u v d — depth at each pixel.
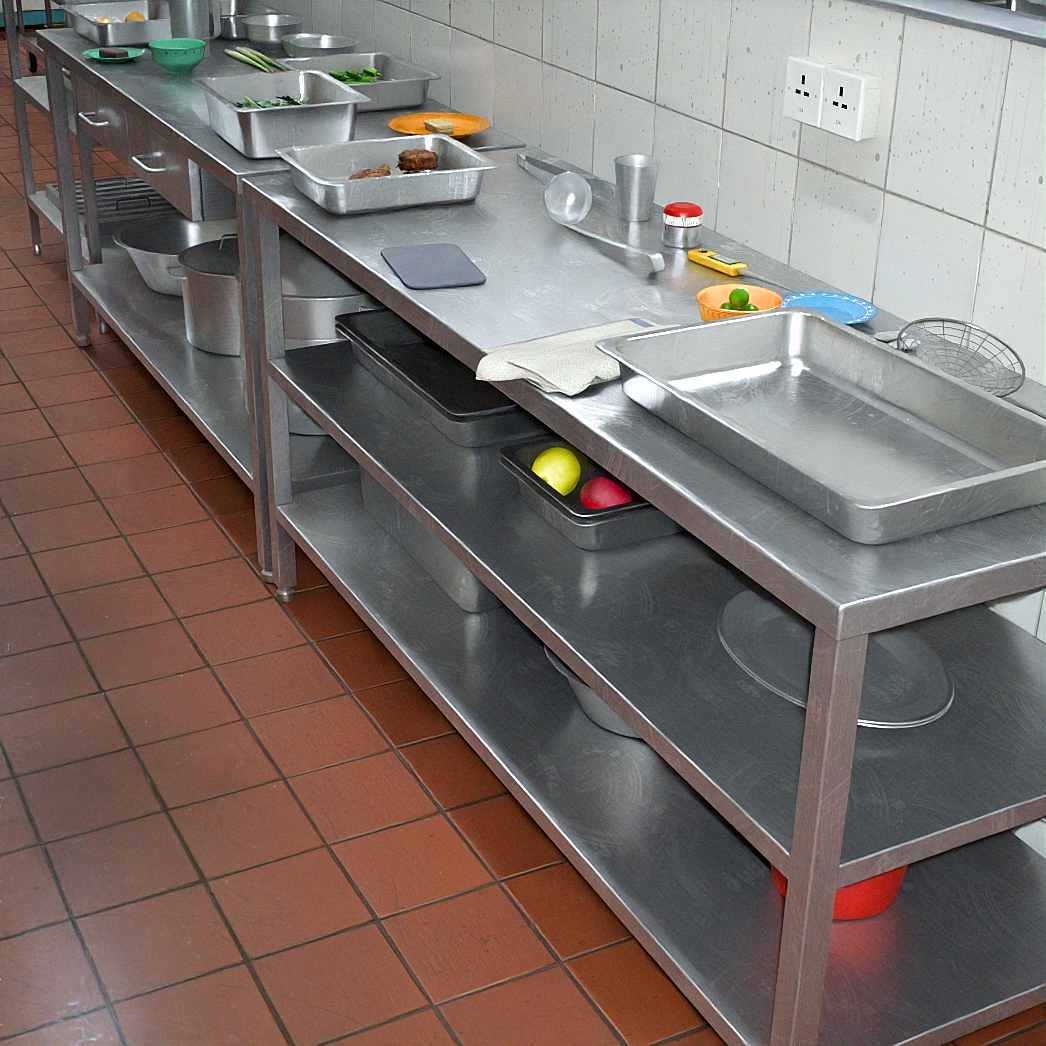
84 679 3.012
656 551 2.368
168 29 4.037
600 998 2.286
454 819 2.650
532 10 3.085
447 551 2.789
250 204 2.999
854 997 1.979
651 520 2.369
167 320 4.120
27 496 3.706
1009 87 2.038
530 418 2.697
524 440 2.721
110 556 3.449
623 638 2.144
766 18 2.450
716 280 2.437
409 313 2.353
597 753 2.435
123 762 2.778
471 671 2.637
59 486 3.756
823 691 1.621
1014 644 2.145
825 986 1.995
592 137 2.977
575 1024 2.241
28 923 2.407
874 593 1.573
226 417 3.564
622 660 2.094
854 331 2.050
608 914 2.445
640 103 2.810
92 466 3.855
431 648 2.700
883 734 1.951
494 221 2.700
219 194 3.303
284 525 3.146
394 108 3.435
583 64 2.955
